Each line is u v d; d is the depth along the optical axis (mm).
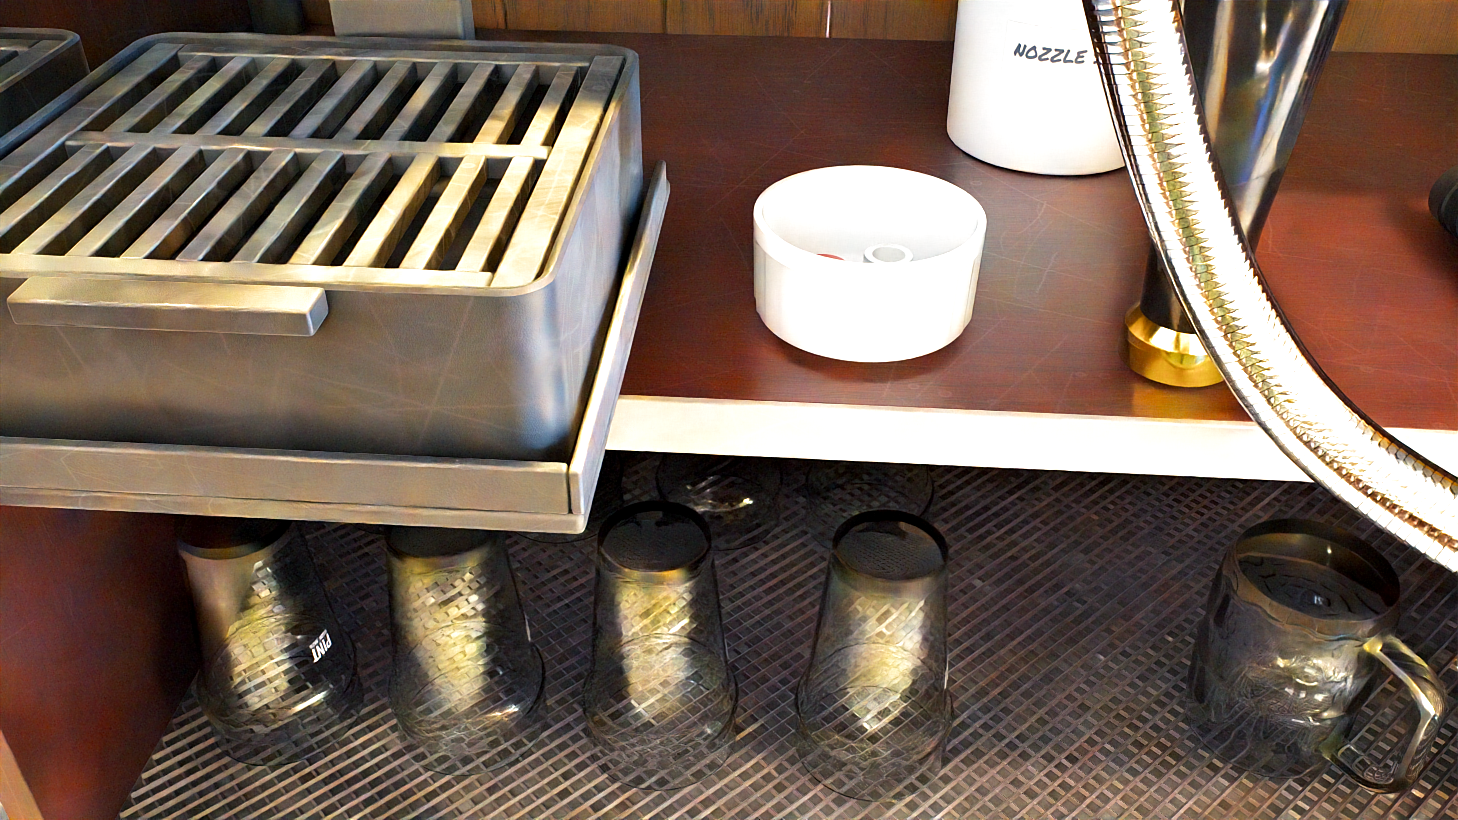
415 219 376
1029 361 486
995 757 728
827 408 458
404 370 256
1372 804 701
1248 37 392
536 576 854
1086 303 522
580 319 281
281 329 241
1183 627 819
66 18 617
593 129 317
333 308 249
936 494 925
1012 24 592
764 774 721
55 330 257
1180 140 314
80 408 268
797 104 704
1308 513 908
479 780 716
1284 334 331
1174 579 857
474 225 373
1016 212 593
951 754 733
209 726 743
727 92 719
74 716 651
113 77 346
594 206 293
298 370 258
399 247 361
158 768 718
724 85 728
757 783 715
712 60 763
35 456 268
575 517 268
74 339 258
